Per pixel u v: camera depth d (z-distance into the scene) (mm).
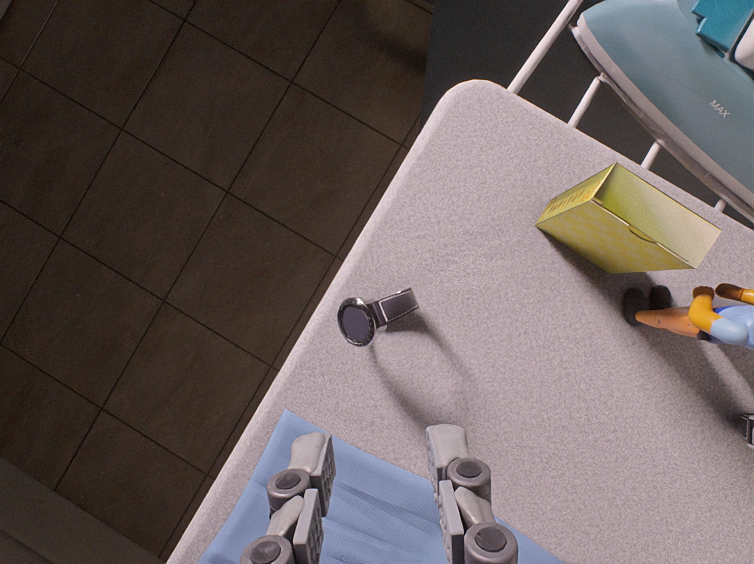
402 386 322
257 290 1237
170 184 1248
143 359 1250
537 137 318
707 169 322
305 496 135
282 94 1236
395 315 278
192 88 1246
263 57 1238
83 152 1259
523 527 318
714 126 287
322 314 326
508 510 318
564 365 317
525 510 318
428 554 319
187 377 1244
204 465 1241
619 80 322
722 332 204
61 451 1259
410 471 321
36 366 1265
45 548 1092
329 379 324
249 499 325
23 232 1266
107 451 1253
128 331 1252
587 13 310
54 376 1260
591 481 316
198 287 1244
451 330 320
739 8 254
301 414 325
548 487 317
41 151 1264
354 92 1228
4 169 1269
